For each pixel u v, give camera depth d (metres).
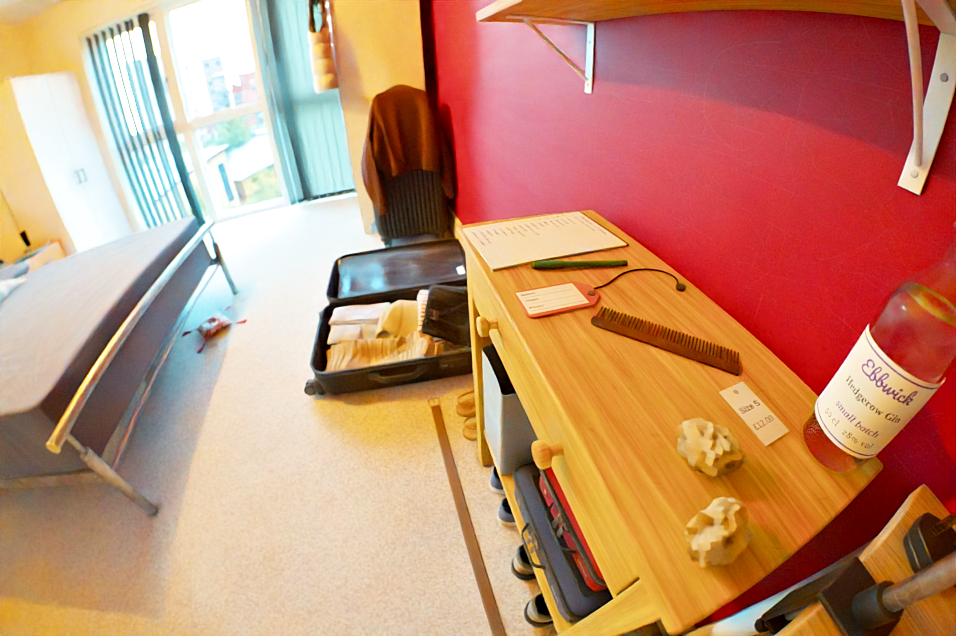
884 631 0.103
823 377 0.304
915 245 0.189
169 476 0.961
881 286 0.228
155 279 1.160
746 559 0.187
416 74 1.909
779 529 0.199
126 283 1.000
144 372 0.994
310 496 0.961
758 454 0.253
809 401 0.288
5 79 1.068
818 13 0.202
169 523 0.828
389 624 0.688
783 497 0.218
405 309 1.454
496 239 0.573
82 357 0.723
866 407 0.185
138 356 0.986
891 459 0.222
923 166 0.163
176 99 2.237
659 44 0.421
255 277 2.042
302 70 2.431
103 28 1.617
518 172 1.093
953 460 0.159
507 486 0.795
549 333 0.393
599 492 0.256
